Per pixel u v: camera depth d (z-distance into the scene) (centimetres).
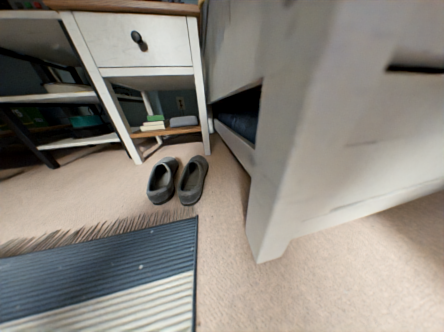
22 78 68.3
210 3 33.8
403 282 14.6
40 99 42.6
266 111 9.6
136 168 49.9
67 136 88.4
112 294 15.2
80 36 31.2
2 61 63.2
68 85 49.5
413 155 14.0
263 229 13.2
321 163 8.4
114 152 72.0
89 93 43.5
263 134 10.5
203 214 26.5
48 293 15.4
